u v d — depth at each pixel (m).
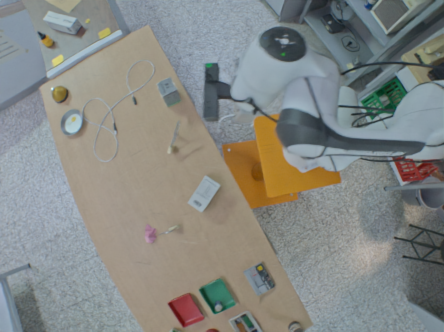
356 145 0.319
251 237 0.871
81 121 0.930
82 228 1.700
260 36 0.312
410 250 1.692
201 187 0.836
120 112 0.949
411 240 1.537
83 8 1.031
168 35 2.003
